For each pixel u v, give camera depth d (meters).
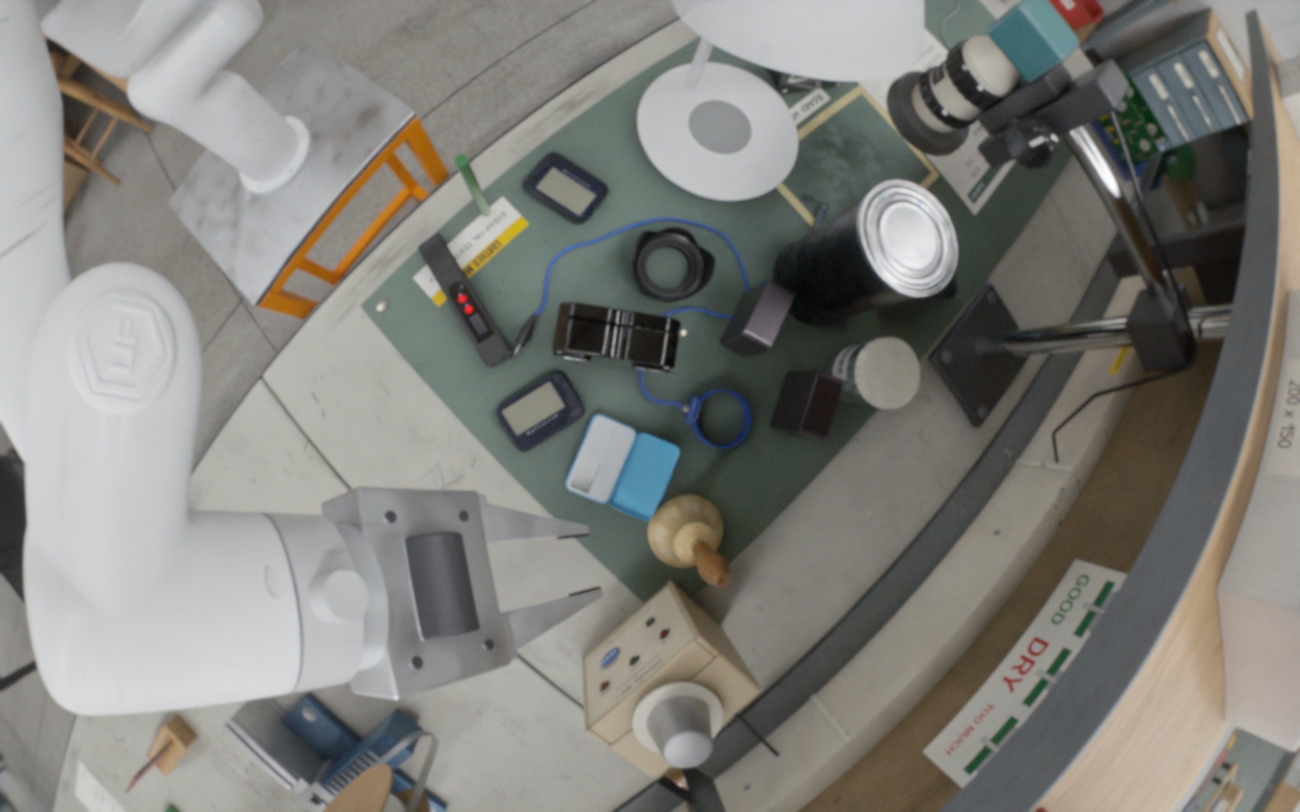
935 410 0.616
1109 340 0.391
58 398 0.082
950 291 0.584
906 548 0.620
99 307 0.094
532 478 0.546
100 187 1.125
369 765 0.455
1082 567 0.449
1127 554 0.404
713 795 0.575
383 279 0.518
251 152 0.483
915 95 0.404
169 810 0.443
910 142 0.432
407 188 1.211
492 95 1.375
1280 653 0.102
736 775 0.565
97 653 0.078
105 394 0.095
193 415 0.131
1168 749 0.147
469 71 1.360
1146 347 0.337
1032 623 0.456
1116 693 0.128
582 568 0.559
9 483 0.910
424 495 0.238
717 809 0.547
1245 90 0.826
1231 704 0.154
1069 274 0.655
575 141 0.541
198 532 0.130
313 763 0.478
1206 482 0.148
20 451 0.110
